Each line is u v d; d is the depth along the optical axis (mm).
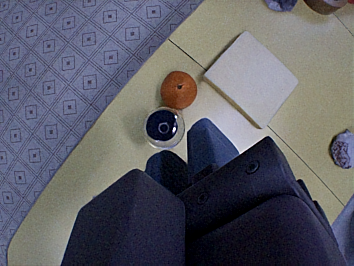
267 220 53
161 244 58
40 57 1146
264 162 67
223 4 427
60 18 1145
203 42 428
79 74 1161
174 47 426
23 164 1159
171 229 65
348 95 445
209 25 427
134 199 62
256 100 410
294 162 443
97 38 1159
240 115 435
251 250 51
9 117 1147
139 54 1172
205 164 99
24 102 1150
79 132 1169
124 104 425
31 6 1132
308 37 437
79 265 55
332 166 448
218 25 428
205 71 430
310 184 446
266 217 54
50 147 1164
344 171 450
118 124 425
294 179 64
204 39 428
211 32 428
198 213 73
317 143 444
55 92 1157
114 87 1171
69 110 1164
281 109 438
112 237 53
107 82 1169
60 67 1154
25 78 1146
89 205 76
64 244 427
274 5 419
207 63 429
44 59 1148
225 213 65
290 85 412
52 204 424
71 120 1166
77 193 425
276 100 412
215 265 55
